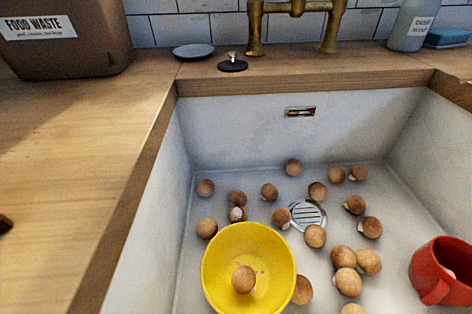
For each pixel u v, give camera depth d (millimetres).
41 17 334
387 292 353
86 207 183
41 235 164
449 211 419
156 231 296
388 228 440
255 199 502
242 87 420
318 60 468
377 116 498
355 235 430
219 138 508
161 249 310
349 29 577
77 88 375
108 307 182
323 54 501
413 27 466
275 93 434
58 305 129
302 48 542
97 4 347
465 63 438
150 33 552
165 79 400
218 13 533
